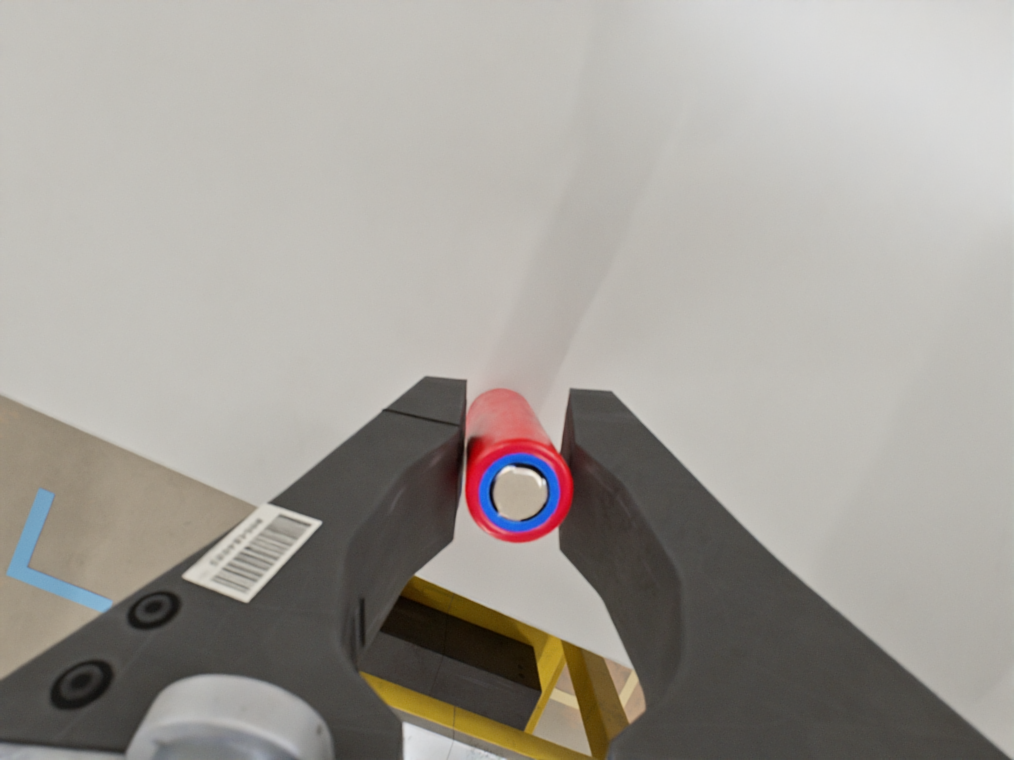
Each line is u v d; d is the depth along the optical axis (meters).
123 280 0.158
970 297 0.168
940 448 0.174
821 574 0.177
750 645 0.072
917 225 0.165
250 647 0.068
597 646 0.177
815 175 0.162
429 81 0.155
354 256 0.159
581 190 0.160
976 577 0.179
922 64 0.159
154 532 0.941
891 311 0.168
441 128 0.156
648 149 0.159
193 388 0.162
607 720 0.619
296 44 0.152
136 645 0.067
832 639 0.074
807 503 0.174
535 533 0.104
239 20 0.151
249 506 0.943
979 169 0.164
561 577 0.174
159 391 0.162
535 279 0.162
